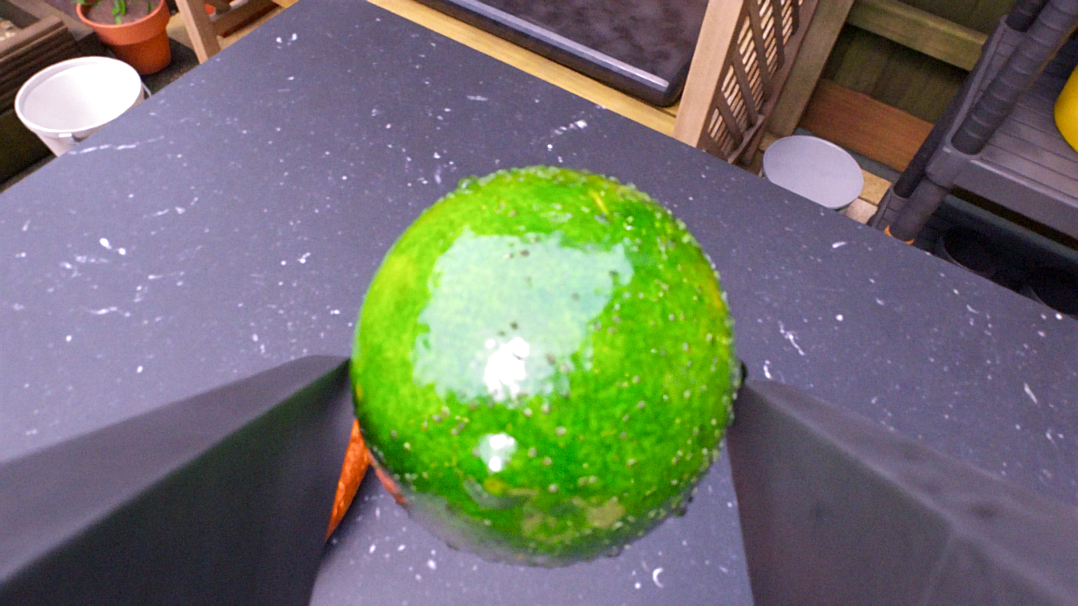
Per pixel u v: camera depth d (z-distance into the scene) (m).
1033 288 1.405
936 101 1.667
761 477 0.093
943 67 1.604
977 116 0.996
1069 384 0.474
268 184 0.526
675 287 0.085
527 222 0.085
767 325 0.485
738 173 0.569
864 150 1.852
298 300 0.469
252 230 0.500
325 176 0.535
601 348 0.078
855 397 0.457
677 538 0.396
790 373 0.464
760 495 0.093
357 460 0.375
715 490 0.414
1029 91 1.142
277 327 0.456
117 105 1.624
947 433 0.447
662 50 1.198
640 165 0.566
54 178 0.515
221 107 0.570
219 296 0.467
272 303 0.467
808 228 0.540
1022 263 1.501
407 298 0.085
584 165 0.562
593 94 1.204
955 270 0.526
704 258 0.097
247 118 0.565
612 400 0.077
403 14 1.297
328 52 0.620
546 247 0.082
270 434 0.072
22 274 0.466
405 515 0.393
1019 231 1.787
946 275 0.522
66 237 0.486
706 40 0.962
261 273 0.480
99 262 0.476
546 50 1.224
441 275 0.083
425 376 0.080
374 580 0.372
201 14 1.692
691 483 0.089
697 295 0.088
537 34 1.216
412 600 0.368
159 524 0.051
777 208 0.549
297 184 0.528
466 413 0.078
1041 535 0.050
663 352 0.081
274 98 0.581
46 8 1.652
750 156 1.785
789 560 0.082
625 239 0.086
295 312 0.464
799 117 1.809
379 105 0.585
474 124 0.580
